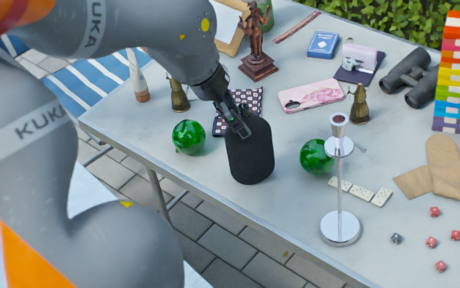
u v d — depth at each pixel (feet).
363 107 4.965
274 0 6.381
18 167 2.774
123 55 7.489
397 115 5.083
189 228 7.476
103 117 5.474
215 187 4.787
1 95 2.772
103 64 7.444
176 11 3.483
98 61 7.493
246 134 4.346
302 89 5.368
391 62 5.531
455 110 4.724
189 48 3.614
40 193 2.789
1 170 2.791
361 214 4.462
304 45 5.832
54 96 2.942
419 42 7.141
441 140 4.834
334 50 5.715
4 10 2.744
